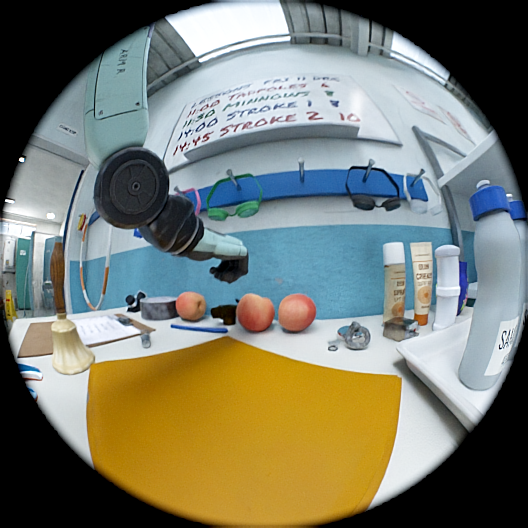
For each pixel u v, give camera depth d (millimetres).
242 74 512
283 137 400
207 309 450
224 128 463
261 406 96
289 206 409
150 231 122
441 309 148
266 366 163
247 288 424
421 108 251
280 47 487
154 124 650
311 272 389
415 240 319
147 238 141
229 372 149
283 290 402
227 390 116
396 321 196
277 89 426
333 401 91
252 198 409
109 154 60
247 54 556
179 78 756
